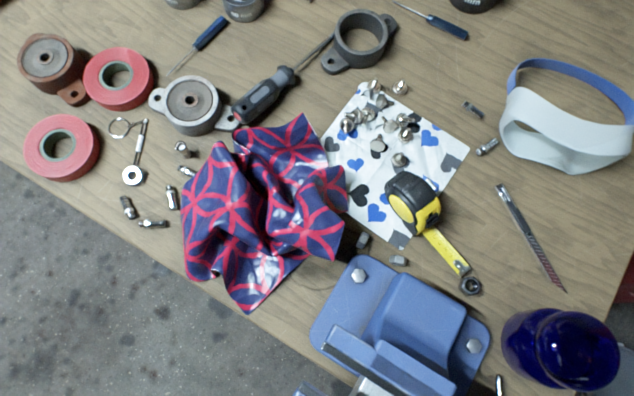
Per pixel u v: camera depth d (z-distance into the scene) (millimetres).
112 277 1429
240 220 461
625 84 596
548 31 618
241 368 1358
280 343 1378
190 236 482
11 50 602
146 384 1344
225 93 588
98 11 620
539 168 563
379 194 549
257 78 594
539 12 626
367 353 372
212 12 622
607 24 622
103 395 1334
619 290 808
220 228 495
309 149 544
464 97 589
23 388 1338
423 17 623
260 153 555
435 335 435
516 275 525
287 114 580
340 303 501
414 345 414
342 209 535
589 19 624
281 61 602
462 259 517
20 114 577
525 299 518
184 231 498
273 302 515
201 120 540
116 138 569
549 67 596
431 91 591
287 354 1370
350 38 612
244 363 1362
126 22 616
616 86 566
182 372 1353
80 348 1370
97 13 620
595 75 577
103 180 553
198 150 565
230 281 501
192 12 622
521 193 553
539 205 549
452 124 578
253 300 512
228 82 592
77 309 1402
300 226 454
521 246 535
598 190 555
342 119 560
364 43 610
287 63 601
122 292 1417
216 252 520
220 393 1338
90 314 1398
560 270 528
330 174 511
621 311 1414
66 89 574
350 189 551
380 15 609
